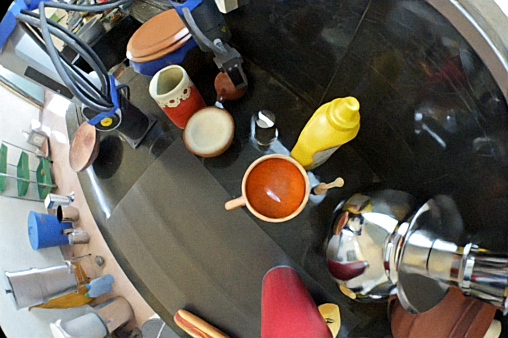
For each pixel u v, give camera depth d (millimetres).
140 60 260
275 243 323
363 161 356
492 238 54
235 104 377
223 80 313
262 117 300
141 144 360
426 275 118
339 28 177
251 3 236
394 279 149
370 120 266
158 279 303
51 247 793
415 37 108
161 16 278
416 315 174
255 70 396
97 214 326
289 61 312
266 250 320
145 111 371
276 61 341
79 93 107
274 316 153
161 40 257
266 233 328
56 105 1313
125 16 498
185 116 321
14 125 639
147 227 324
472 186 144
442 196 135
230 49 226
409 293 117
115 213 327
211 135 347
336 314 269
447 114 135
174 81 306
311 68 284
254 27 292
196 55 339
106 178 343
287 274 264
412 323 171
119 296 925
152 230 323
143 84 394
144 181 342
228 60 219
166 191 339
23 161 649
